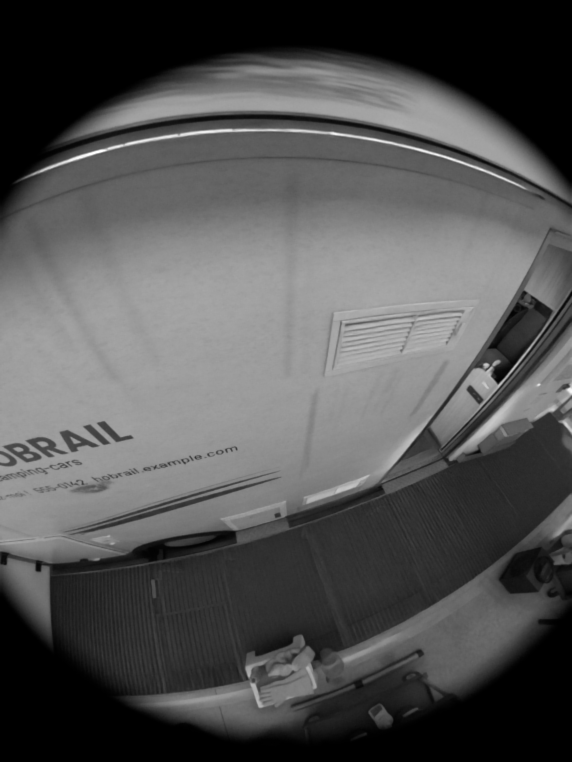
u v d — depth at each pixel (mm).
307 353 554
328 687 1010
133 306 349
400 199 338
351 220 350
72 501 735
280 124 191
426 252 431
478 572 1414
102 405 472
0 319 264
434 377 835
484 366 1744
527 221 413
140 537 1259
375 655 1124
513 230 428
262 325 460
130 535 1188
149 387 482
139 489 802
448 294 538
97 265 283
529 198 360
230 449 770
